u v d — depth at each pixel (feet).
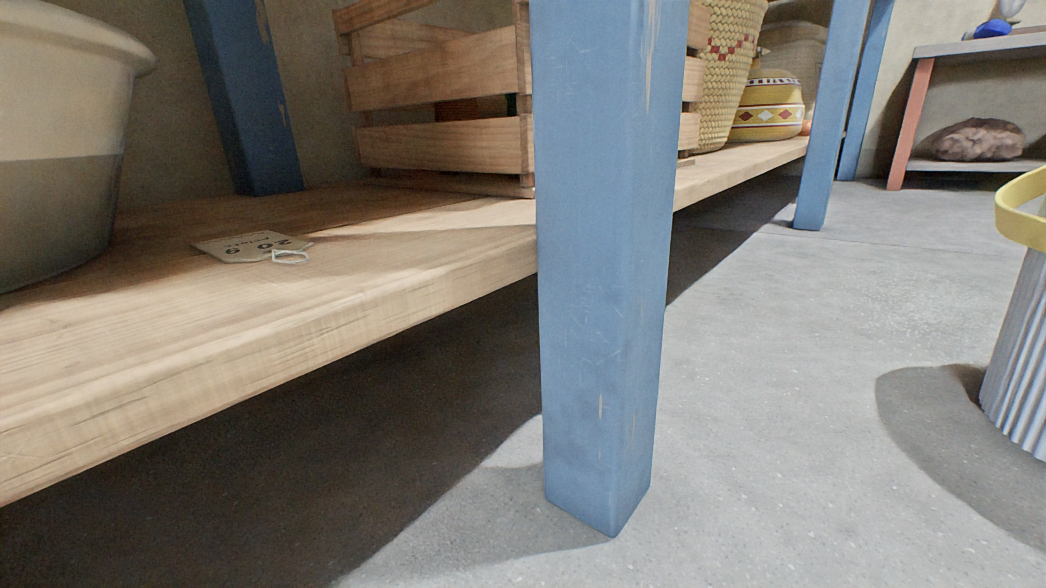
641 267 0.750
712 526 0.962
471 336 1.911
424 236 0.865
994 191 4.774
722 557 0.892
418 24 1.892
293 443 1.284
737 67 2.462
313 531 0.993
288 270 0.678
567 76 0.671
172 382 0.415
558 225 0.768
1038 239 1.051
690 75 1.863
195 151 1.702
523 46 1.117
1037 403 1.106
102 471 1.206
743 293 2.254
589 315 0.785
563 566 0.888
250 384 0.472
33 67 0.553
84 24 0.576
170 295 0.588
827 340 1.742
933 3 5.319
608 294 0.746
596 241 0.728
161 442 1.314
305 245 0.807
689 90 1.886
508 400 1.444
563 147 0.714
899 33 5.579
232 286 0.614
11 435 0.339
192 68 1.646
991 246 2.855
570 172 0.720
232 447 1.279
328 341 0.534
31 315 0.538
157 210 1.378
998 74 5.168
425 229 0.929
